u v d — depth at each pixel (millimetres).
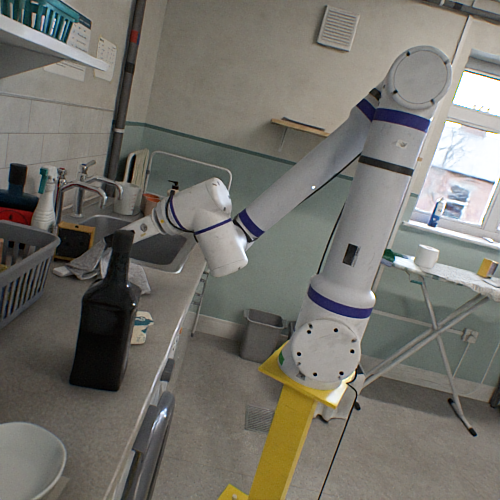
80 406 660
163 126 2554
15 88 1170
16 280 813
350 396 2283
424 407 2666
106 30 1670
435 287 2760
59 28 968
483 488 2075
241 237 1079
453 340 2851
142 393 726
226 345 2784
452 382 2578
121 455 589
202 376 2381
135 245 1743
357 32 2391
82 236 1163
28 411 623
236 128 2544
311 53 2426
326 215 2661
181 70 2470
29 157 1316
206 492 1646
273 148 2567
